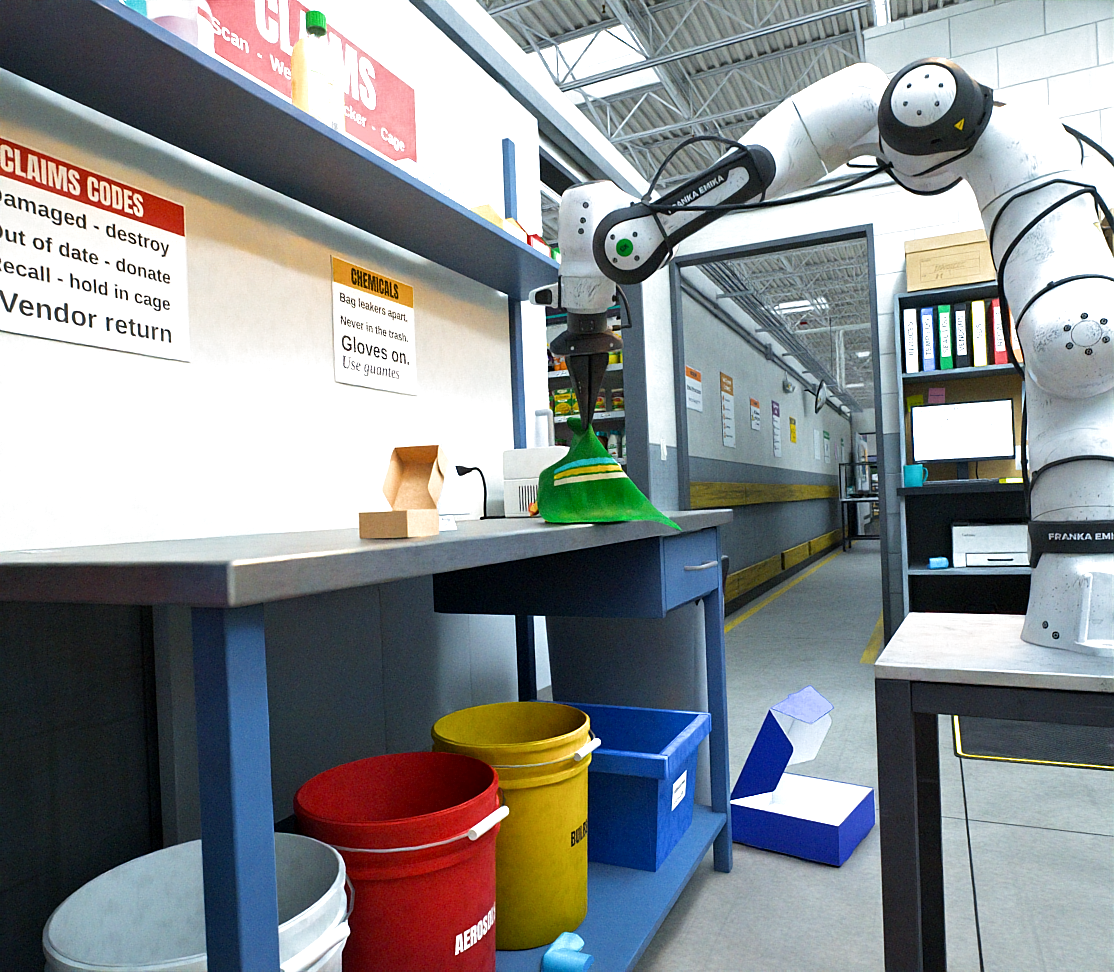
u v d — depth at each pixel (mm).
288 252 1428
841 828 1945
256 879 611
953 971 1497
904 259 3944
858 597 6913
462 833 1084
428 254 1758
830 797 2242
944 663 816
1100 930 1612
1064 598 860
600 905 1516
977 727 2984
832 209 4087
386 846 1039
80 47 931
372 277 1638
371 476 1618
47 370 1025
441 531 1075
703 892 1847
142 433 1148
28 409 1001
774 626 5584
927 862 1130
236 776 598
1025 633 914
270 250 1388
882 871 831
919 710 813
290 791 1649
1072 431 886
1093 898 1738
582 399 1259
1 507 968
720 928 1687
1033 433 930
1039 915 1679
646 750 1946
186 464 1215
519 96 2737
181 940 976
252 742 614
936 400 3878
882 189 3983
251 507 1329
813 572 9283
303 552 638
